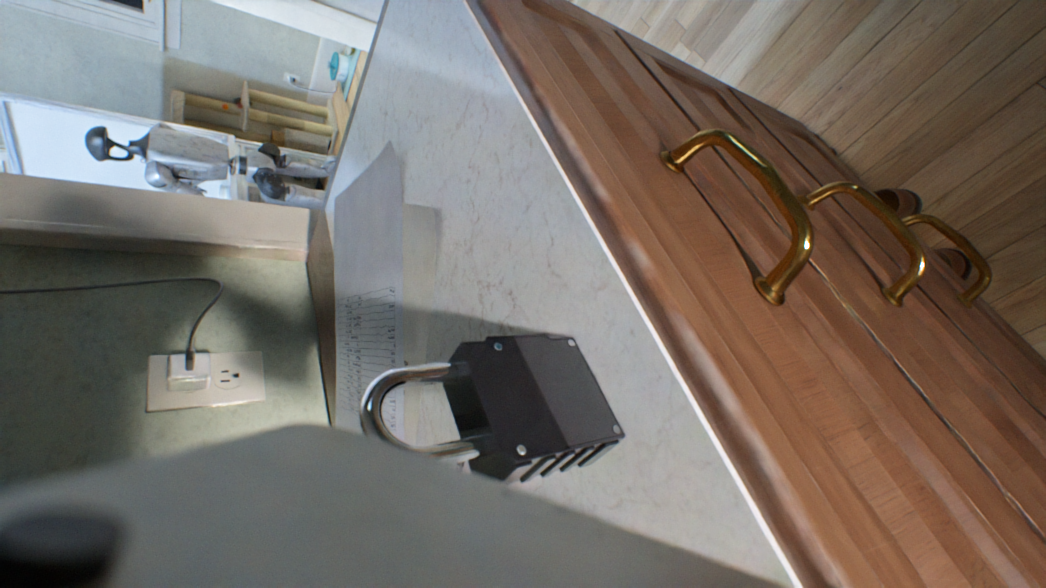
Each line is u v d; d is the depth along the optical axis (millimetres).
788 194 267
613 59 445
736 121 582
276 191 2191
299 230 733
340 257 535
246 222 694
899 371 314
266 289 662
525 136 254
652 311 188
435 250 334
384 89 434
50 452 447
